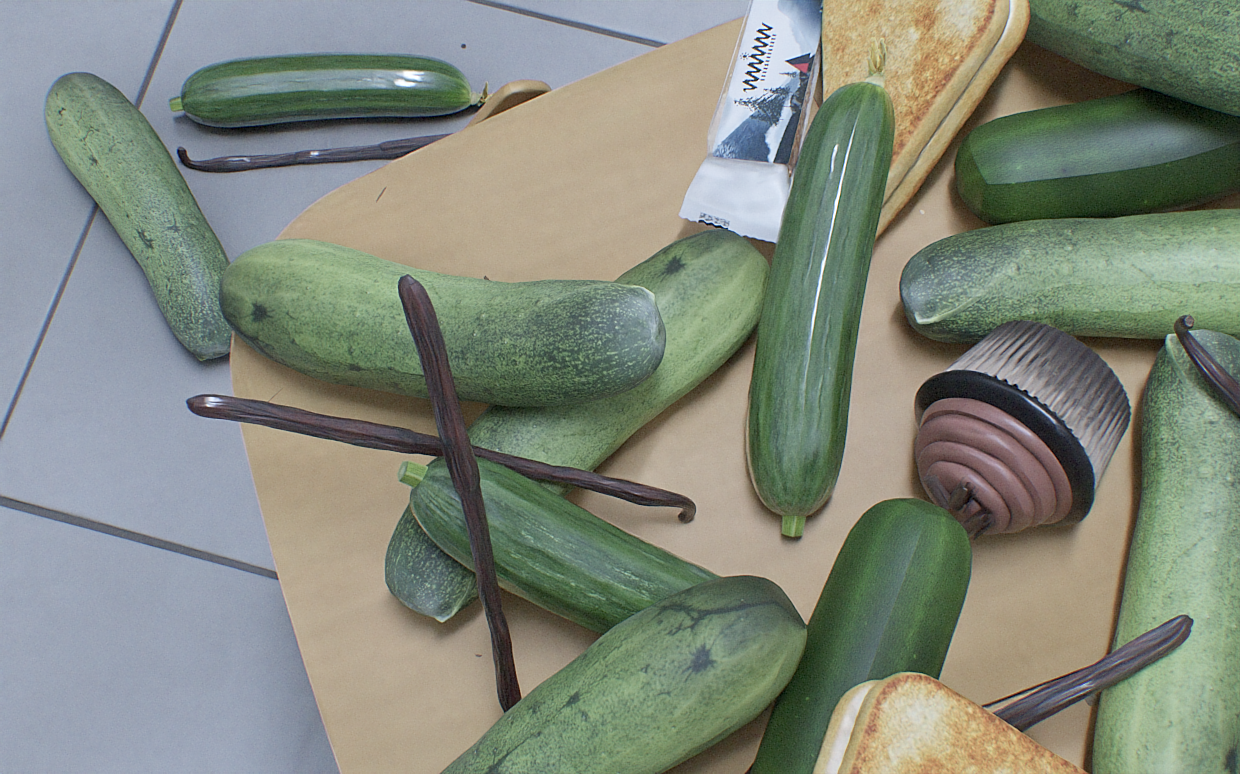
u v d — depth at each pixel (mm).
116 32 1020
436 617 616
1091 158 645
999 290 632
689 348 631
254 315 641
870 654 565
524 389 597
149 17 1023
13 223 984
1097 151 645
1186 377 620
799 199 633
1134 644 585
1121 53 640
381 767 624
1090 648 631
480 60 1009
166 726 894
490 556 575
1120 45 638
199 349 933
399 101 975
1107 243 636
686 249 638
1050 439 594
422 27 1017
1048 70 703
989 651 631
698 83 706
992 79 656
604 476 623
